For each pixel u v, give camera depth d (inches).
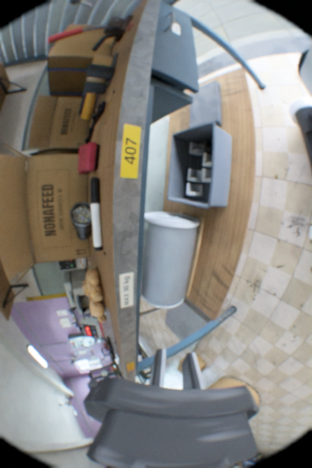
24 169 11.65
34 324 115.29
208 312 30.09
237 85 15.20
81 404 113.71
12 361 58.21
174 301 31.17
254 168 18.73
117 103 6.15
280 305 21.12
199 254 32.16
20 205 12.13
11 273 10.92
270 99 15.47
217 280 27.94
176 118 32.21
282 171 19.65
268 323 22.95
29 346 80.04
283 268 21.48
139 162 7.35
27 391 46.34
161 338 68.50
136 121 6.46
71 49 6.36
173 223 25.23
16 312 101.21
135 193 7.80
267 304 24.07
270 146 20.39
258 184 25.15
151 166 38.41
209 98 20.47
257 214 26.48
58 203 15.08
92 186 9.63
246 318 28.63
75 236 17.16
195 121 25.52
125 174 7.18
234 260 24.30
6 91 10.57
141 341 97.17
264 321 24.01
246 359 25.88
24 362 72.90
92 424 77.78
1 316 78.02
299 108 8.37
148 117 8.02
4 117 14.57
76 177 15.36
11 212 10.91
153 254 28.40
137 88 5.67
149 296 31.67
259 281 26.49
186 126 29.90
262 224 25.65
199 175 28.40
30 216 13.58
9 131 17.10
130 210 7.96
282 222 21.51
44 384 85.07
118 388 2.04
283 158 18.67
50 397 74.00
